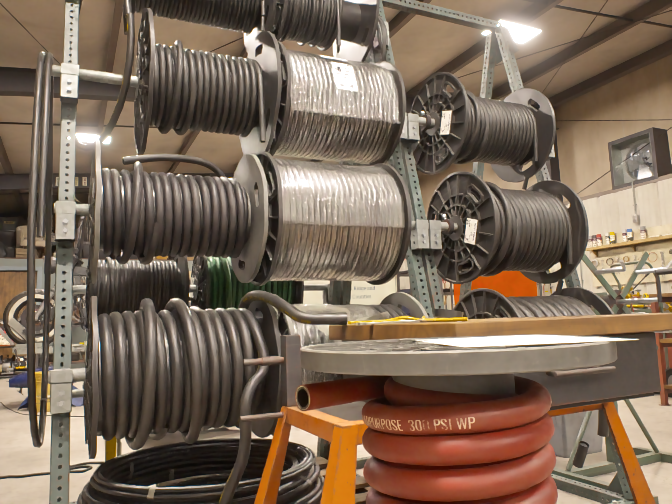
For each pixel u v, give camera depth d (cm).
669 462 275.0
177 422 141.6
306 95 185.8
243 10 201.6
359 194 176.4
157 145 976.7
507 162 241.3
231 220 164.3
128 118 838.3
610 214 819.4
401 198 183.2
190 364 137.3
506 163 242.1
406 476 69.0
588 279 854.1
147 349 134.0
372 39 216.1
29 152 944.0
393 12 611.7
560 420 293.6
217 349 144.4
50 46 596.0
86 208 157.5
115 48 587.3
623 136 837.0
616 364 122.7
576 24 683.9
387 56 239.1
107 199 149.9
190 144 944.0
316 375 154.2
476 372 59.0
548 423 72.4
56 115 789.2
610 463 264.5
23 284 1121.4
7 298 1106.4
